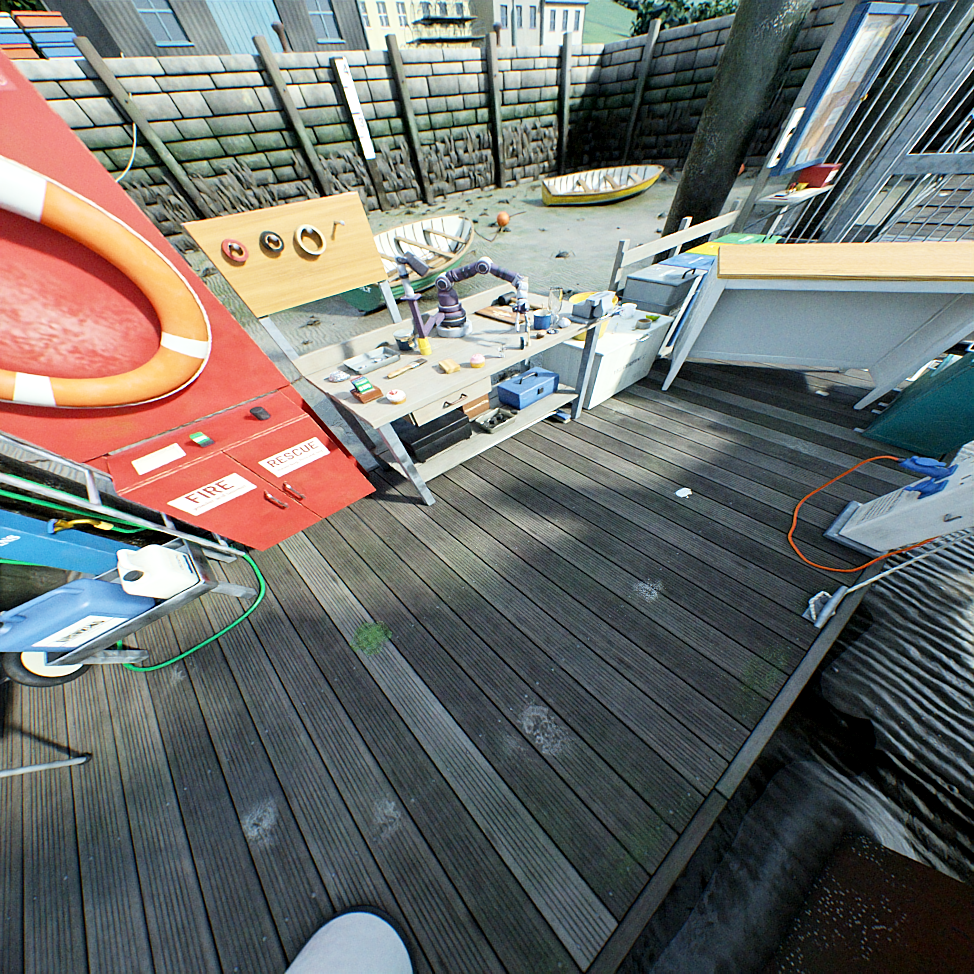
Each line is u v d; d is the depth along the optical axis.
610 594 1.440
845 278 1.534
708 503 1.716
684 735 1.102
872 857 1.341
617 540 1.615
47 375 0.916
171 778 1.144
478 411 1.986
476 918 0.885
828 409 2.123
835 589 1.374
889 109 3.530
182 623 1.519
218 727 1.231
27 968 0.893
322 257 1.136
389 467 2.092
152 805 1.097
